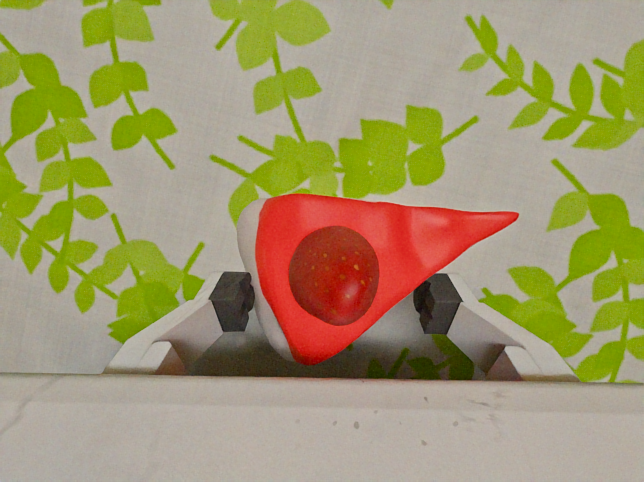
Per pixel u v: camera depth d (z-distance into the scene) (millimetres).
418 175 138
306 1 134
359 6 133
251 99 138
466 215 77
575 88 133
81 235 146
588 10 130
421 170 138
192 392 52
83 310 149
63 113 142
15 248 148
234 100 138
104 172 143
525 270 139
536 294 140
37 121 142
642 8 129
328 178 140
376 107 136
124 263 146
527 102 134
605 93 132
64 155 143
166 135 141
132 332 149
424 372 145
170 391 52
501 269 140
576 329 141
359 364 146
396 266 76
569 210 137
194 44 137
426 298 91
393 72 135
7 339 152
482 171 137
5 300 150
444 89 135
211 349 148
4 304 150
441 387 52
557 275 139
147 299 147
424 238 78
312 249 56
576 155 135
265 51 136
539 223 138
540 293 140
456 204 138
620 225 136
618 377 142
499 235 139
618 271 138
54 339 151
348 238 54
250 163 140
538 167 136
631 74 131
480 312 79
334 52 135
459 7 132
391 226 75
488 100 134
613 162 134
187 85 139
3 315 151
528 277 140
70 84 140
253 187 141
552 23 131
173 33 137
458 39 133
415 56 134
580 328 141
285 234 77
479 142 136
